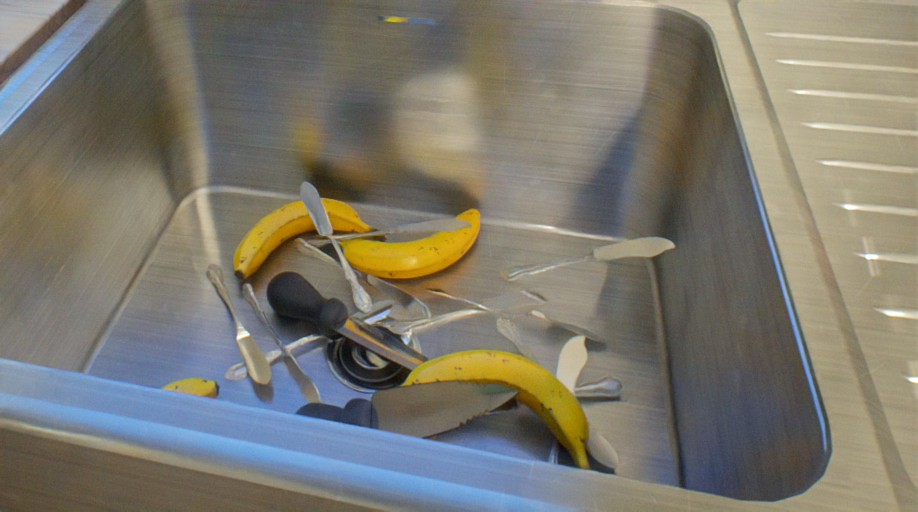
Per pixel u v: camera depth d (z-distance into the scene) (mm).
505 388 610
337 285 882
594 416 734
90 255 814
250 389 777
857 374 440
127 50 873
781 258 512
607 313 831
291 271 852
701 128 743
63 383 462
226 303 860
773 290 511
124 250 879
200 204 1005
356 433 426
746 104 650
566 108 867
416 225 916
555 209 923
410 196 965
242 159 1003
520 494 394
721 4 789
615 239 915
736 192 613
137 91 897
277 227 922
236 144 995
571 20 824
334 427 430
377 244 890
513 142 900
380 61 898
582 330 809
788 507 382
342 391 770
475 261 900
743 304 567
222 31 931
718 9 781
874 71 690
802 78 687
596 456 690
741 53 713
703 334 661
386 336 807
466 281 877
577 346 779
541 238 925
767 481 486
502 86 874
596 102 855
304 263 912
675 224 806
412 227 914
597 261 828
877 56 709
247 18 916
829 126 629
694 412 663
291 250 930
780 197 558
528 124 886
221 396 773
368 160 957
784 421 470
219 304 868
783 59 711
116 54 851
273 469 410
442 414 634
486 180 929
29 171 714
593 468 693
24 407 448
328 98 935
